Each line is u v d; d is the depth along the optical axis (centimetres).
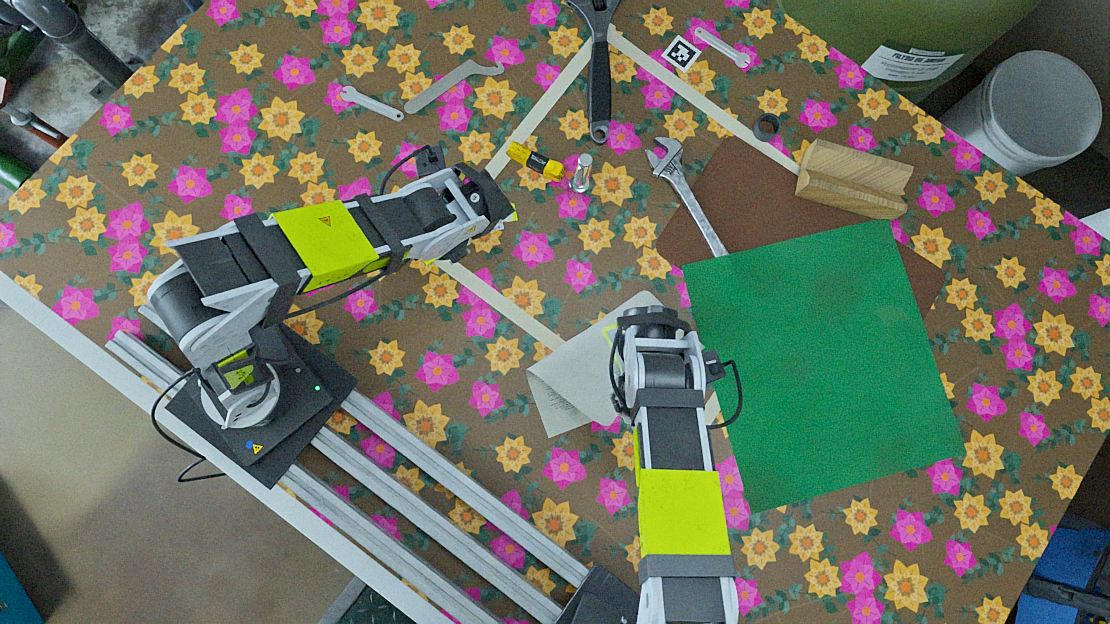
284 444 94.9
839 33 139.7
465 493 96.1
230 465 97.6
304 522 96.9
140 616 161.7
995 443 106.2
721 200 109.6
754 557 100.4
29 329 171.4
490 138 109.0
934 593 101.5
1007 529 104.0
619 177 109.5
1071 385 108.9
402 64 110.1
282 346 95.7
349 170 106.3
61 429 167.7
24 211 101.5
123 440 168.3
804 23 145.7
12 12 146.2
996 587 102.3
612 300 105.8
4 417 167.3
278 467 94.3
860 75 116.0
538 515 99.2
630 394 67.6
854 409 105.4
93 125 104.6
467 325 103.4
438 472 96.3
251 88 107.5
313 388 95.0
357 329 102.0
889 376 106.3
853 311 107.8
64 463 166.4
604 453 101.5
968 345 108.8
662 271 107.2
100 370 98.6
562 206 107.9
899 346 107.3
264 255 57.1
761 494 102.0
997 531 103.8
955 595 101.6
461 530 96.0
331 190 105.5
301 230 61.3
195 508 166.8
